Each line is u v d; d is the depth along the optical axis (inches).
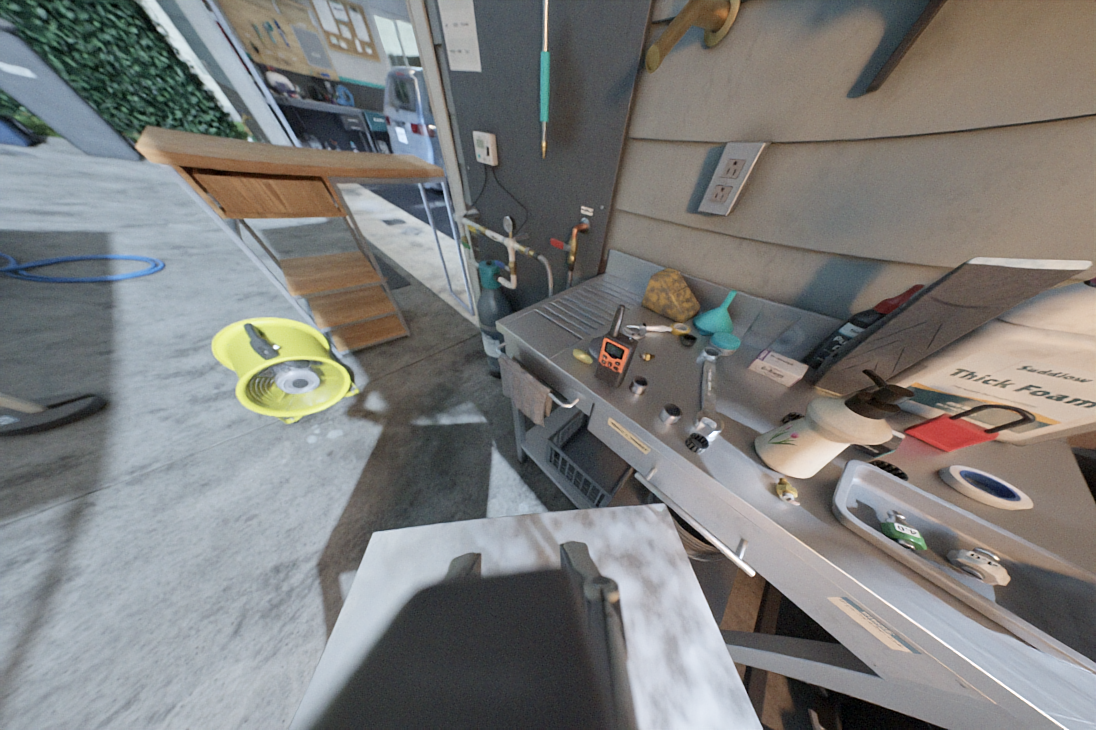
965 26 16.80
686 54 23.18
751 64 21.13
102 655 35.35
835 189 20.81
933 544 14.29
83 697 33.64
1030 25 16.12
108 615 37.41
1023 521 15.64
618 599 3.23
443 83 44.19
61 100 160.33
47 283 84.71
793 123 20.71
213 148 48.08
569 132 31.36
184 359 67.22
